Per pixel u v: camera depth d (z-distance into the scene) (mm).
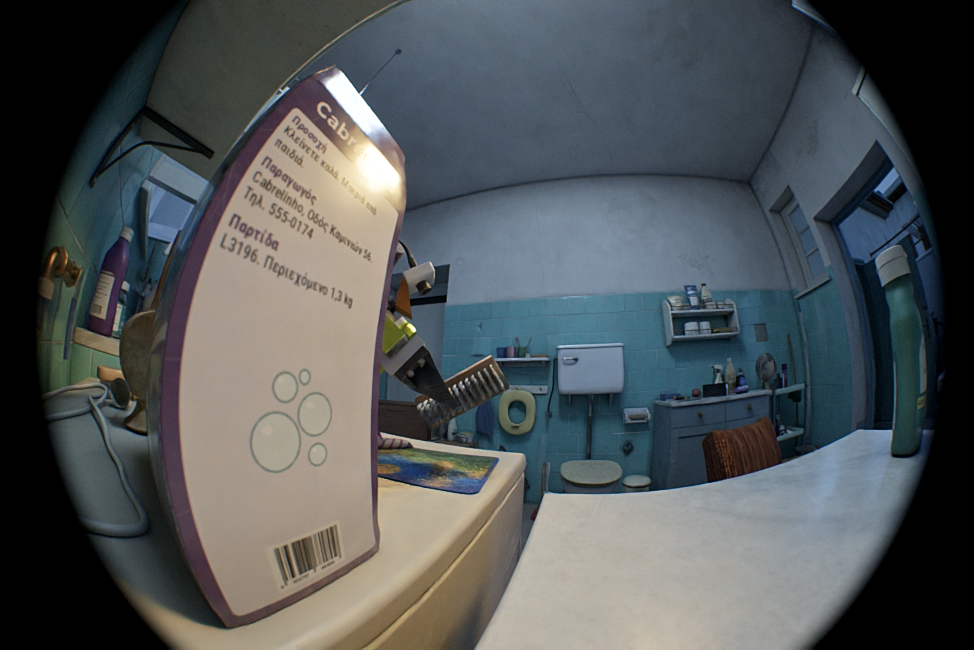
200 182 358
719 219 1667
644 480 1306
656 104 1217
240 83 110
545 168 2155
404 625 60
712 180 1742
